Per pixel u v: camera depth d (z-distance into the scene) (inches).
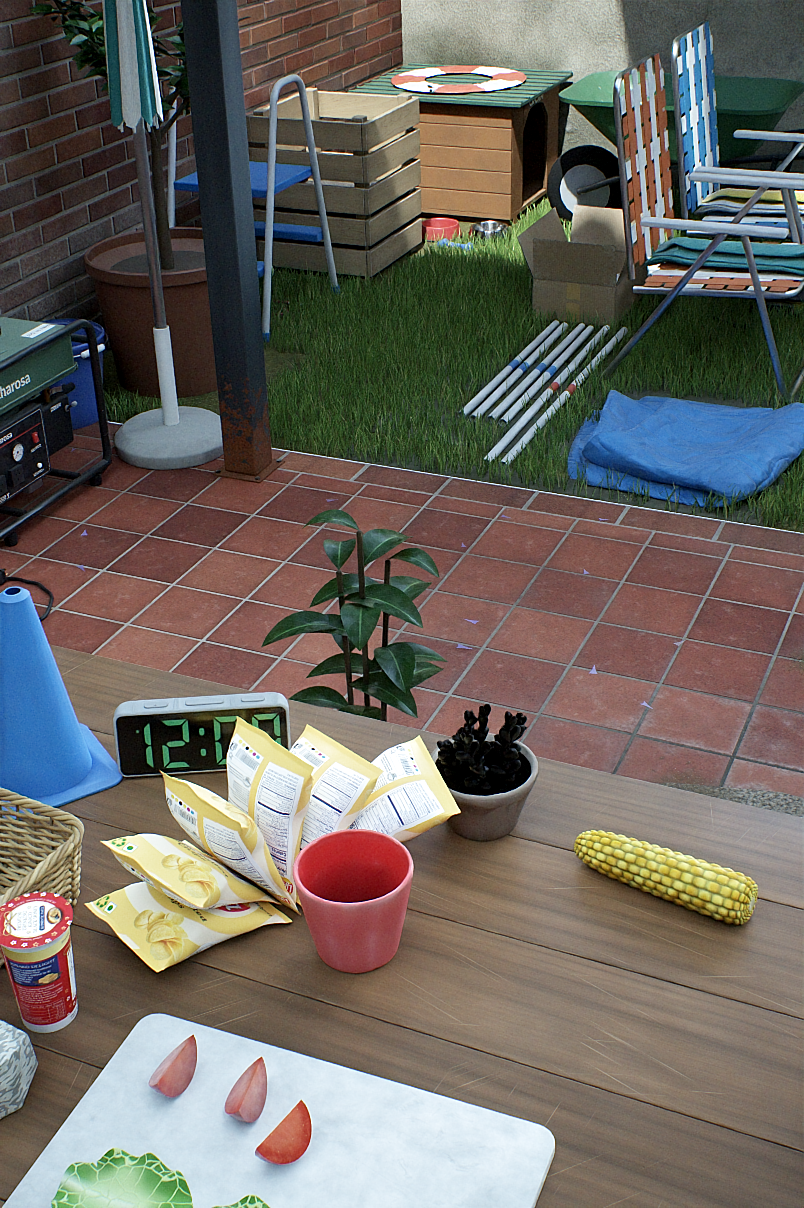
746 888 54.27
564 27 249.00
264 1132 46.86
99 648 130.52
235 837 52.92
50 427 152.88
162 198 175.52
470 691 122.79
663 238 184.57
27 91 171.57
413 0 257.36
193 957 54.40
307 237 207.79
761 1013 51.23
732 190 199.81
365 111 225.17
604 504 152.43
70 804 62.60
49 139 176.67
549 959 53.79
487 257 223.01
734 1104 47.85
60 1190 45.03
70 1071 49.83
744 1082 48.62
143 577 141.58
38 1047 50.83
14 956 49.40
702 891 54.65
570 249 195.33
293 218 217.74
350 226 214.53
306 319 201.34
